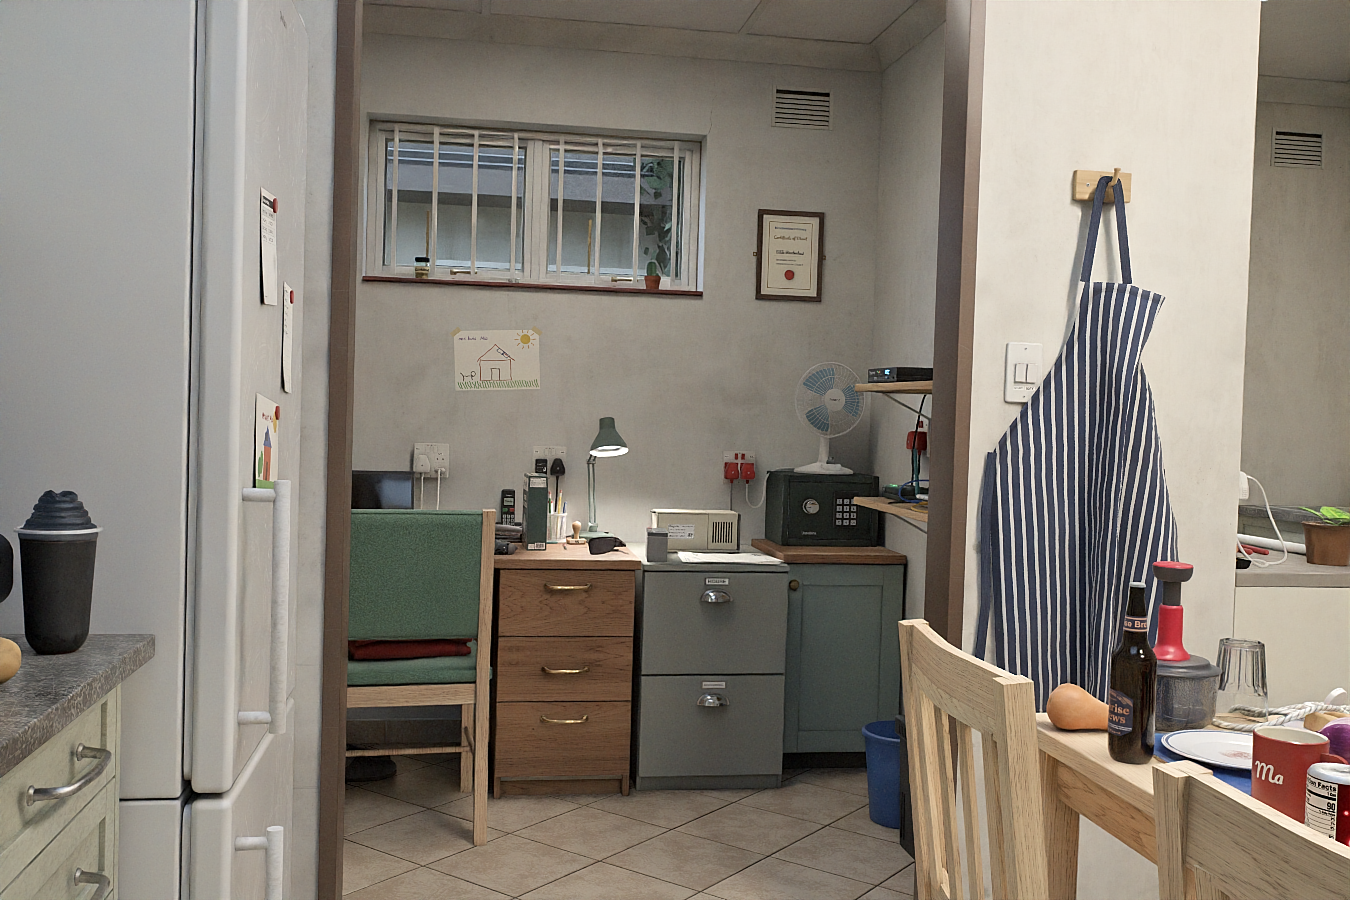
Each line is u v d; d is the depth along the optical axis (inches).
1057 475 98.67
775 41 176.52
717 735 155.10
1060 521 98.81
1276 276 192.28
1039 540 98.44
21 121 61.35
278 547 65.34
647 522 177.84
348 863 127.48
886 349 176.16
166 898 63.75
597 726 150.64
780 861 131.78
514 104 172.78
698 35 174.77
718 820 144.38
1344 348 194.58
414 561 130.64
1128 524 98.78
